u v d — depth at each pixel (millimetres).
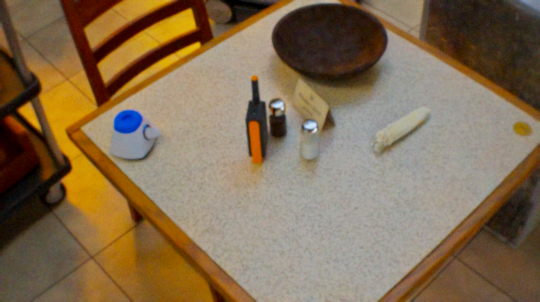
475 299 1887
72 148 2372
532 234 2028
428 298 1901
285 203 1231
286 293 1103
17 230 2129
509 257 1977
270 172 1283
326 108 1308
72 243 2089
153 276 1997
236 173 1285
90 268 2022
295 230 1189
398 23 2778
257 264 1144
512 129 1330
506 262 1965
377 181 1256
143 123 1306
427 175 1259
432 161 1282
